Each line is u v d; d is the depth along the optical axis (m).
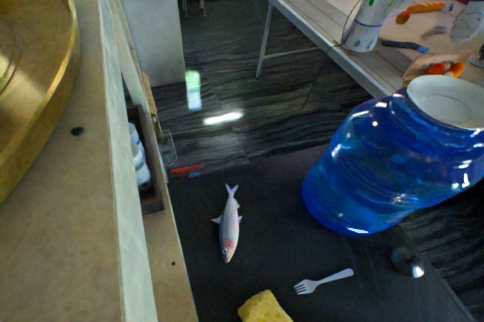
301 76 2.294
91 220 0.099
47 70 0.155
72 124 0.132
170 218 0.493
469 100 0.321
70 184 0.109
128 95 0.672
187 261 0.493
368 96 2.111
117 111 0.171
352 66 1.130
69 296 0.083
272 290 0.460
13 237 0.095
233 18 3.028
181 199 0.577
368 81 1.067
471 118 0.304
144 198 0.513
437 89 0.335
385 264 0.486
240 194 0.583
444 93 0.332
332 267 0.484
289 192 0.585
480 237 1.372
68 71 0.137
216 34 2.791
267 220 0.544
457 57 0.959
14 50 0.170
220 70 2.366
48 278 0.086
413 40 1.241
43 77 0.151
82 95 0.147
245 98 2.113
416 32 1.290
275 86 2.208
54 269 0.088
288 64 2.415
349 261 0.490
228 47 2.619
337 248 0.505
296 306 0.444
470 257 1.309
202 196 0.581
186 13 2.978
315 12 1.448
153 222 0.489
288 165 0.633
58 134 0.128
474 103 0.317
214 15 3.084
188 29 2.870
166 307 0.401
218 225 0.538
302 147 1.777
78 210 0.102
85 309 0.080
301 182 0.602
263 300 0.360
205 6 3.248
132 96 0.620
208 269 0.484
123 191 0.125
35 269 0.088
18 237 0.095
